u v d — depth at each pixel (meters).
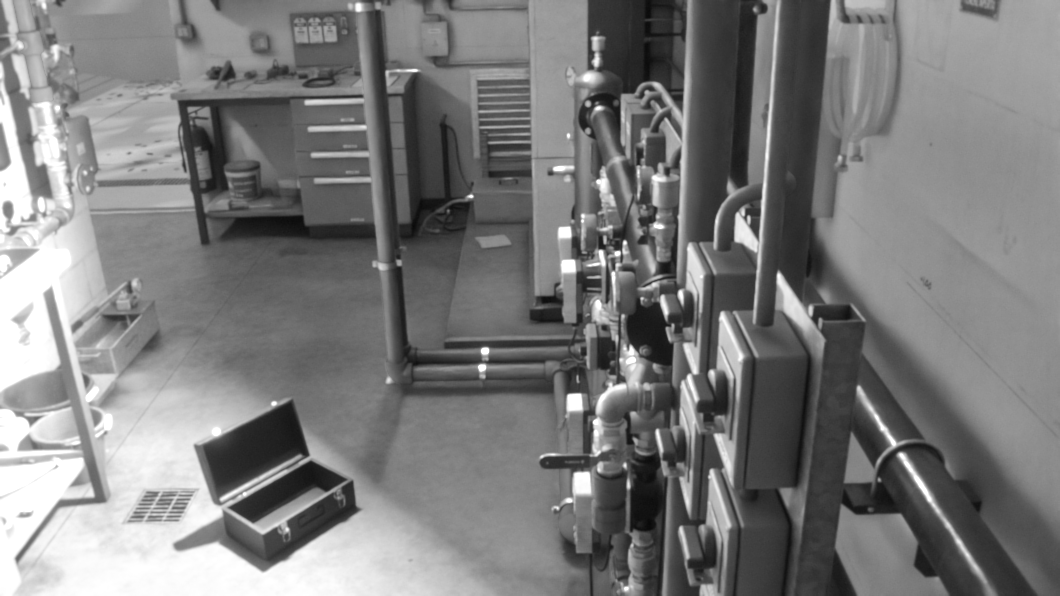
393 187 3.559
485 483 3.137
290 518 2.811
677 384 1.357
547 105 3.769
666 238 1.637
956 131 1.834
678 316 1.106
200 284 4.851
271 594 2.646
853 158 2.324
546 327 4.035
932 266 1.965
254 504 2.964
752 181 3.596
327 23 5.444
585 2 3.609
